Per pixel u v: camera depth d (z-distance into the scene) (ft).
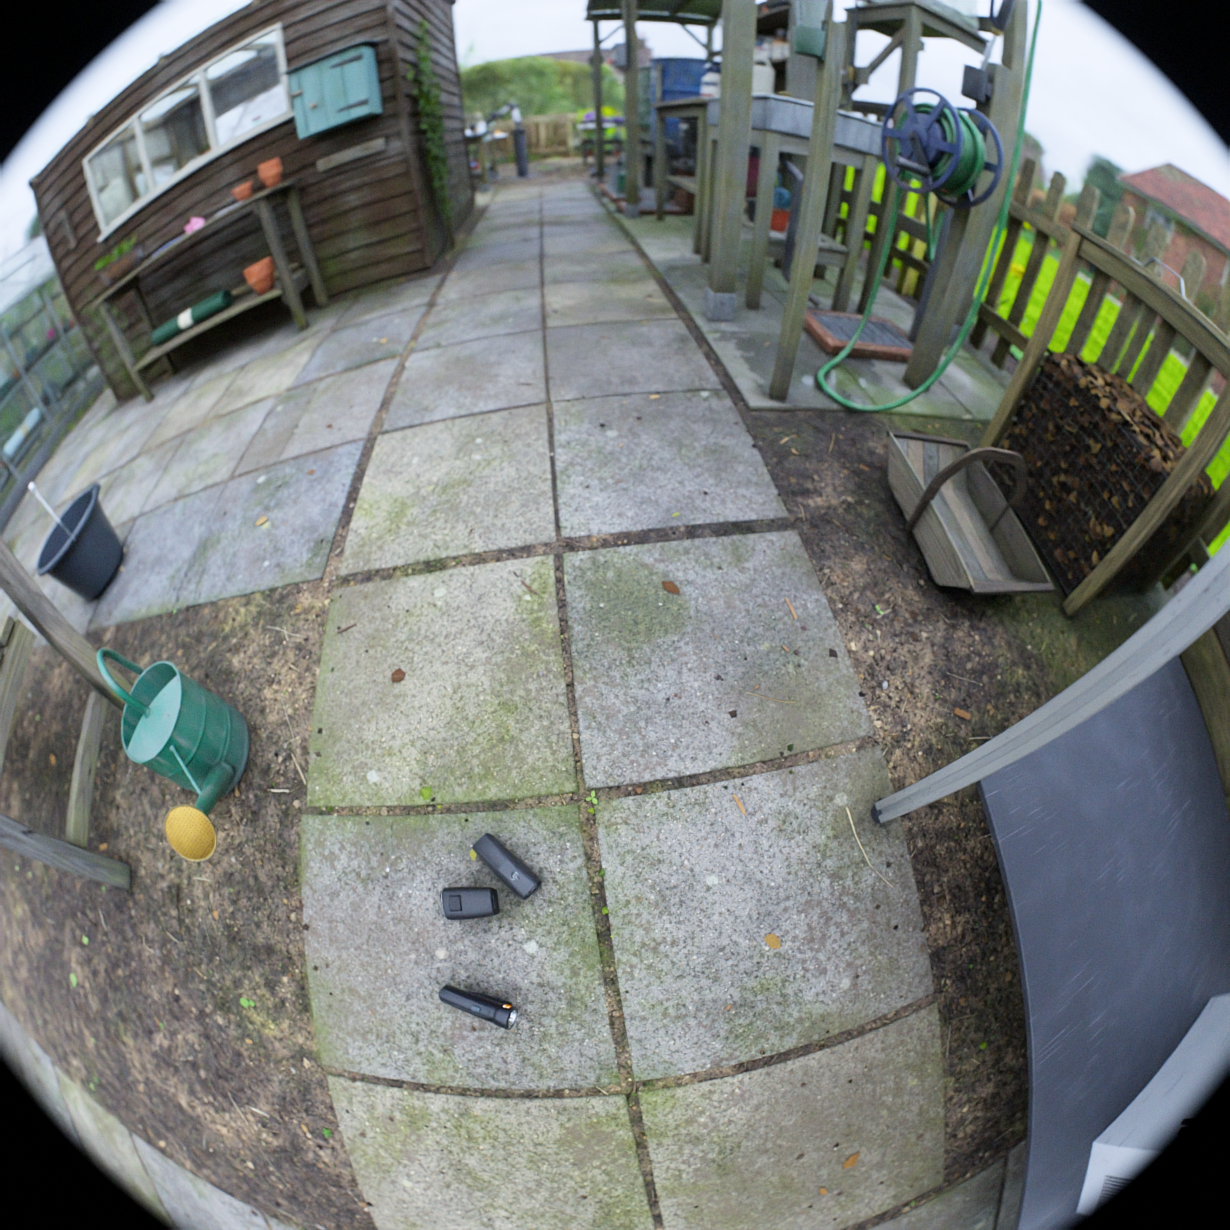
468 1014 1.561
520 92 23.189
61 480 4.590
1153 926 0.821
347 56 2.411
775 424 3.634
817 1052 1.410
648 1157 1.141
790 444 3.477
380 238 5.684
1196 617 0.469
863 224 3.915
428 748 2.265
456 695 2.424
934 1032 1.349
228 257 4.812
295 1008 1.447
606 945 1.780
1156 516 1.633
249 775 2.130
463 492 3.236
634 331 4.567
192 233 3.388
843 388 3.995
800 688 2.418
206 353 6.127
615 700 2.406
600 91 8.430
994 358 4.621
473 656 2.547
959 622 2.620
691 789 2.162
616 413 3.699
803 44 1.236
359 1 1.699
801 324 3.182
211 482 3.608
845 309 4.968
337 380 4.396
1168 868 0.947
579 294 5.253
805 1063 1.381
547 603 2.723
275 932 1.665
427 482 3.314
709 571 2.830
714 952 1.738
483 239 7.539
